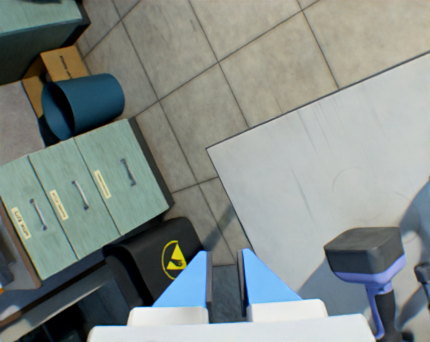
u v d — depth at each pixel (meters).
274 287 0.134
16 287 1.643
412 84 0.436
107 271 2.484
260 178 0.624
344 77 1.277
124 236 2.471
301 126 0.547
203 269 0.147
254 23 1.409
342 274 0.499
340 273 0.501
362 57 1.216
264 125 0.585
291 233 0.624
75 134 1.853
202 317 0.118
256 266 0.147
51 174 1.603
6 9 1.621
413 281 0.519
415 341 0.547
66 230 1.589
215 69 1.591
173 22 1.638
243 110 1.577
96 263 2.314
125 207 1.783
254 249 0.687
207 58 1.596
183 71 1.700
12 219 1.462
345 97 0.493
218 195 1.831
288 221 0.619
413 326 0.541
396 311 0.551
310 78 1.353
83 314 3.460
